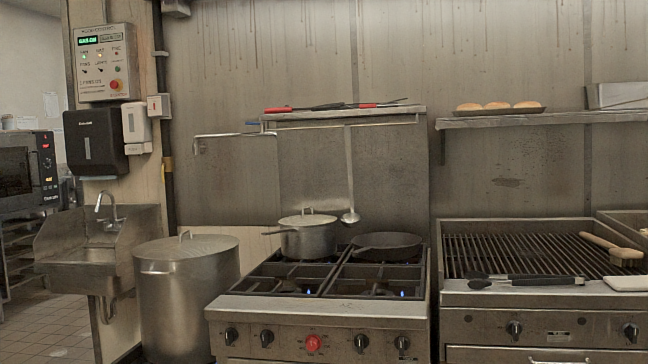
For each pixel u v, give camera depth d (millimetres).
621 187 1898
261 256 2278
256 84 2183
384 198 1934
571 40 1880
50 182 4164
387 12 2023
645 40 1820
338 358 1288
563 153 1933
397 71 2042
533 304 1220
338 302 1323
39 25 4978
